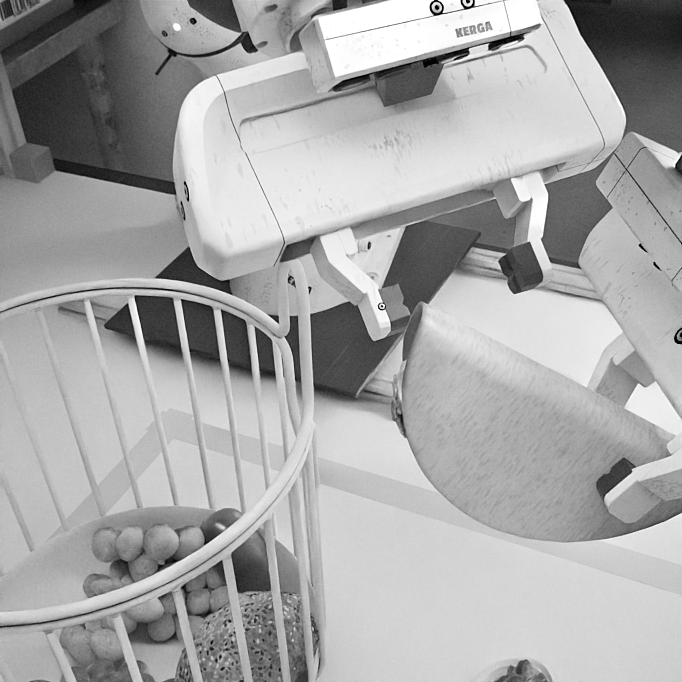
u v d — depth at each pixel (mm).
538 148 493
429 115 488
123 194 1432
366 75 427
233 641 743
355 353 1089
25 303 795
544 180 524
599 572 886
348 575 908
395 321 472
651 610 853
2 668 593
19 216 1413
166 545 818
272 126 475
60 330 1212
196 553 585
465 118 490
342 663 842
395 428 1039
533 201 495
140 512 913
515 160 490
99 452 1052
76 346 1186
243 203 461
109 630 836
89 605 566
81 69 1917
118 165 2031
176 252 1312
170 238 1338
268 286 1138
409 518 950
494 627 854
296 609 760
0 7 1712
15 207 1432
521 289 493
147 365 835
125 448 878
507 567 898
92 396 1118
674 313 463
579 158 505
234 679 738
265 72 467
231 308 768
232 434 843
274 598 662
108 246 1337
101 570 917
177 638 867
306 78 473
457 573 899
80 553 912
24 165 1466
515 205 500
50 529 980
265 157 468
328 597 892
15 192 1463
